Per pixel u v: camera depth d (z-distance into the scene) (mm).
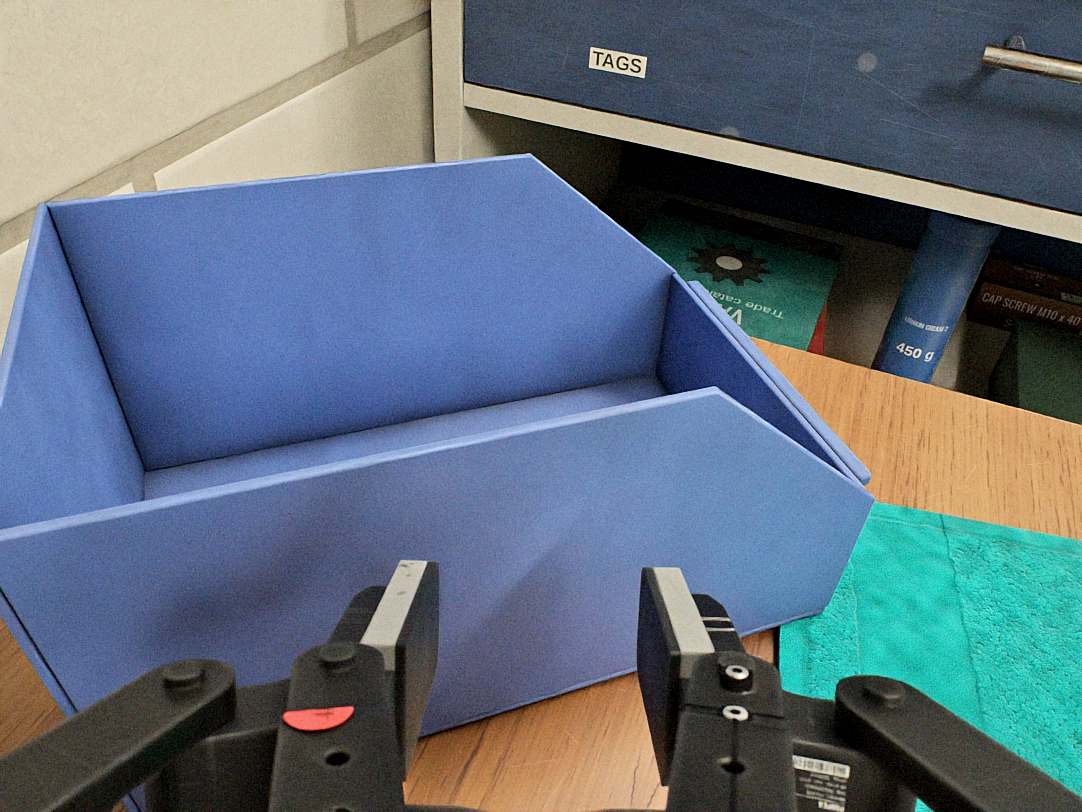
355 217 300
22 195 346
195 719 97
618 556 236
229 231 287
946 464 385
